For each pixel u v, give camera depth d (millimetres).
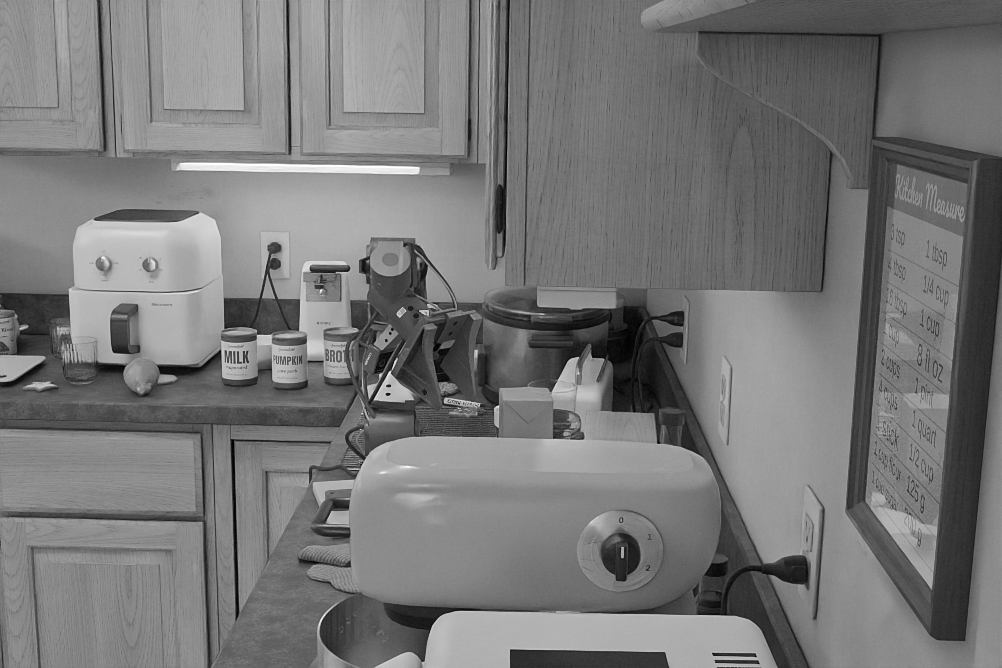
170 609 2653
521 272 1243
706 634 855
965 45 845
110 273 2721
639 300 3121
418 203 3086
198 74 2713
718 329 1925
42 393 2607
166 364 2757
